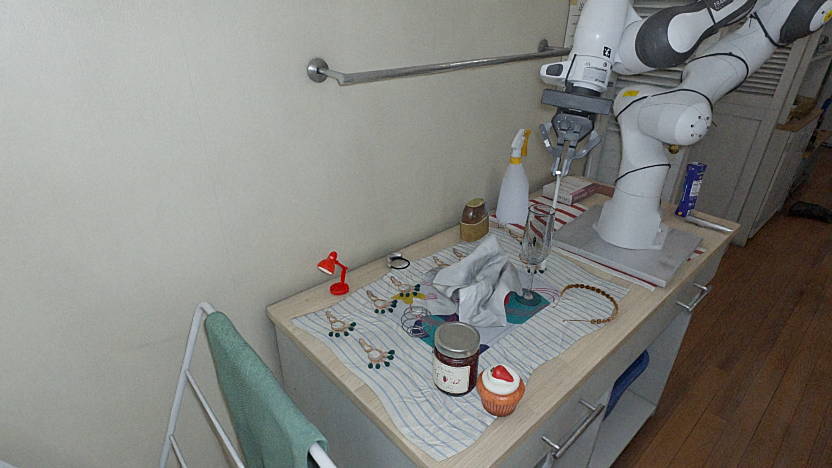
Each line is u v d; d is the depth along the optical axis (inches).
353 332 35.57
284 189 35.56
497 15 44.69
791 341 86.93
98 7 24.03
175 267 31.90
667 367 66.07
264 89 31.62
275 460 25.81
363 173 40.38
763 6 36.58
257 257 36.12
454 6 40.53
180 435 37.26
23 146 23.99
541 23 49.83
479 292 35.83
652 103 41.02
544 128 36.58
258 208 34.62
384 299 39.44
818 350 84.87
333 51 34.13
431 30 39.75
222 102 30.03
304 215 37.72
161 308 32.29
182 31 27.02
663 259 45.05
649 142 44.42
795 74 94.56
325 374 33.02
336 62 34.63
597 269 44.59
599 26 33.56
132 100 26.56
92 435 32.21
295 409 22.69
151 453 36.01
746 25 40.59
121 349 31.41
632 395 71.24
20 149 23.95
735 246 119.65
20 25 22.28
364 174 40.50
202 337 35.36
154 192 29.19
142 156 27.97
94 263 28.31
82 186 26.42
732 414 71.39
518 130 54.20
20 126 23.62
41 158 24.68
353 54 35.38
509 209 52.03
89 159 26.17
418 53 39.69
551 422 33.00
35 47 22.93
